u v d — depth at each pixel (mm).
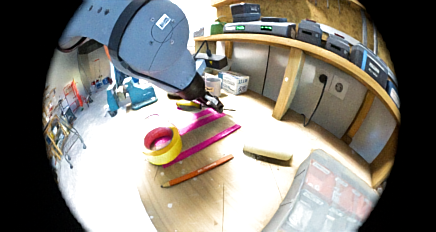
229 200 158
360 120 180
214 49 633
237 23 312
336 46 124
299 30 182
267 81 534
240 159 234
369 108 130
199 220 122
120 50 62
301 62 258
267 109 421
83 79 2094
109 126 1330
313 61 312
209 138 278
